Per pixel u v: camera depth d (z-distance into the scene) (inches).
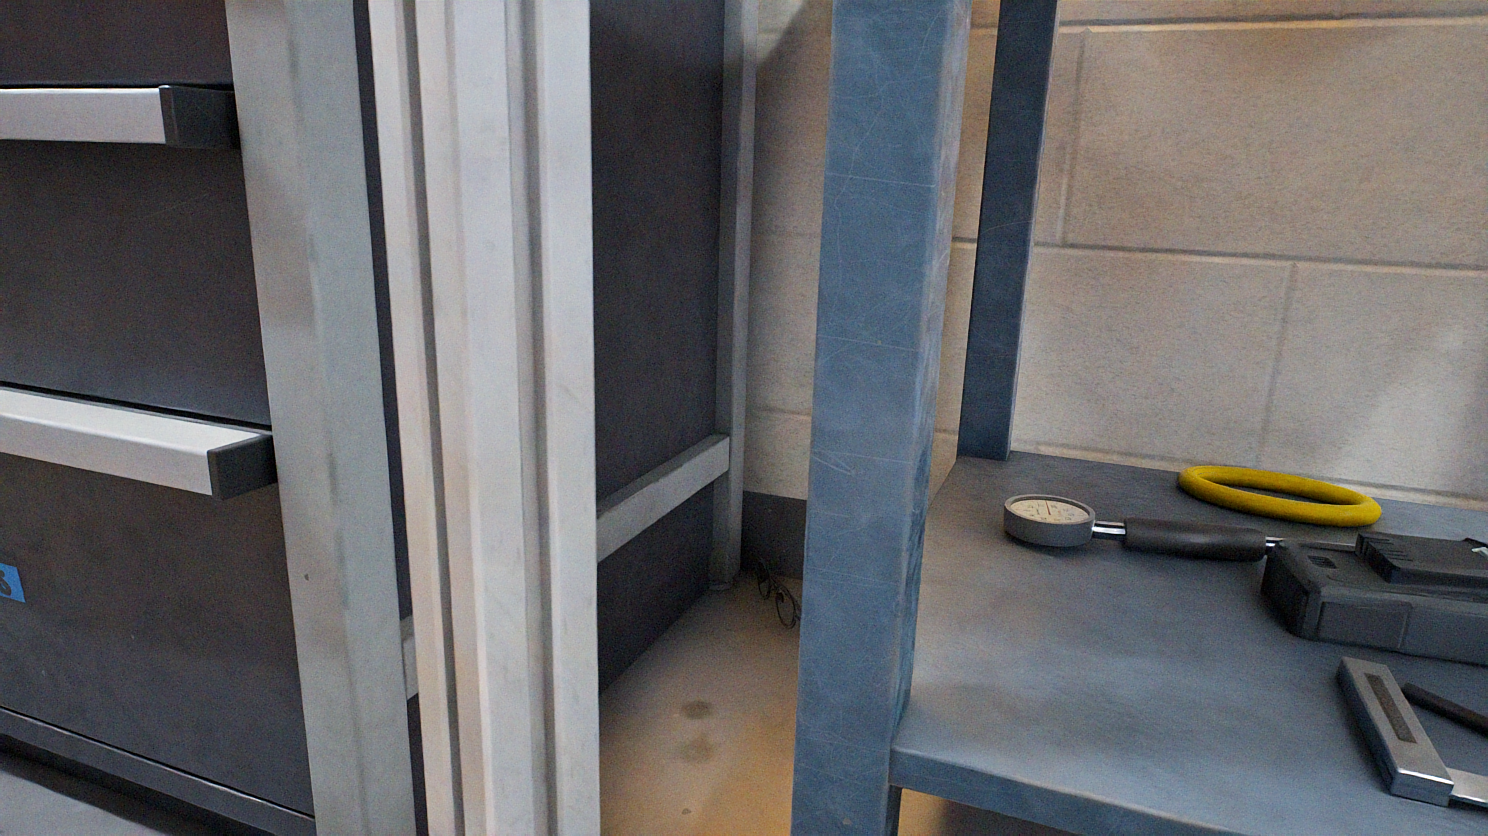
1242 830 13.63
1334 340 32.12
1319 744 15.85
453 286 8.72
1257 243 32.27
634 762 28.58
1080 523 23.51
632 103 28.78
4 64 19.26
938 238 13.46
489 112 8.46
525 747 10.36
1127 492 28.84
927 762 15.20
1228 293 32.97
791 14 36.24
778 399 40.38
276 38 16.05
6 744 27.97
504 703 10.01
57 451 19.56
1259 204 31.97
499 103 8.51
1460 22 28.82
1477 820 14.03
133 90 16.35
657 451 33.68
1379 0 29.42
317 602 19.10
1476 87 29.05
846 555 14.76
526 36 8.81
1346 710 16.93
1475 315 30.47
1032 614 20.33
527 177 9.19
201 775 22.71
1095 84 32.94
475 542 9.35
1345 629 19.18
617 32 27.42
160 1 17.32
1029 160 29.10
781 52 36.74
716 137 35.08
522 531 9.71
